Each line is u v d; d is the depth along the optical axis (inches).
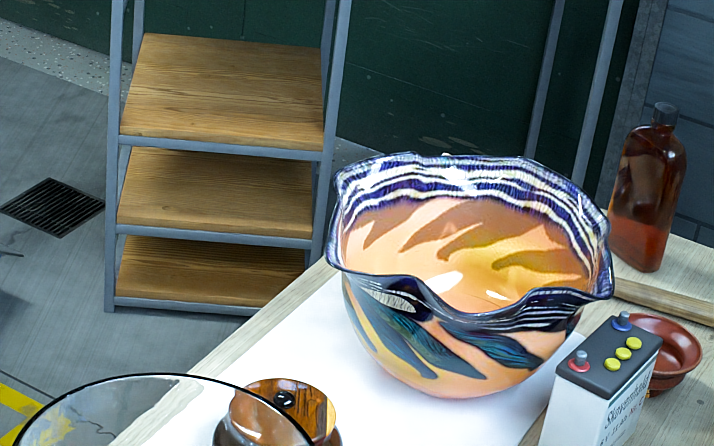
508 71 137.19
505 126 139.88
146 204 114.35
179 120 109.75
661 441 53.70
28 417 103.49
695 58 118.01
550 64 127.12
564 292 49.04
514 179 57.70
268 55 123.29
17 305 116.30
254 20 150.04
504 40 135.96
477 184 58.29
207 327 117.19
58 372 108.94
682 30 117.55
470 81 139.85
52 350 111.39
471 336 49.33
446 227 58.68
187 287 117.56
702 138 120.80
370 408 53.25
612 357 50.00
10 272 120.58
